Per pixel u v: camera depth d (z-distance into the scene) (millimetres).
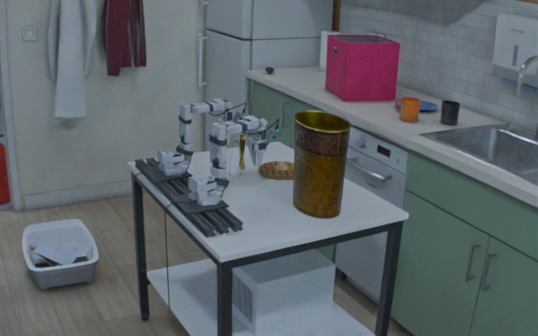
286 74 3424
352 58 2798
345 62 2805
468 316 2222
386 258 2155
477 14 2709
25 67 3469
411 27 3130
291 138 3225
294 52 3649
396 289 2602
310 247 1925
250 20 3446
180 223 2035
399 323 2727
